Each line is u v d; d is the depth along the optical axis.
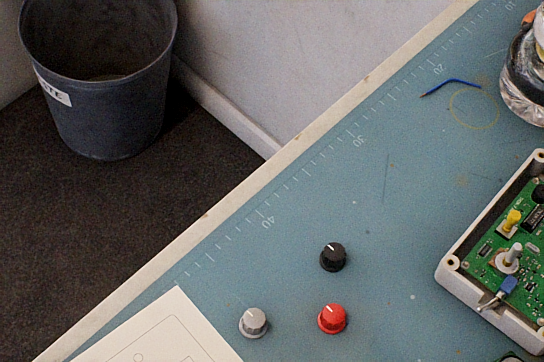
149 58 1.738
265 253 0.660
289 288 0.648
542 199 0.675
